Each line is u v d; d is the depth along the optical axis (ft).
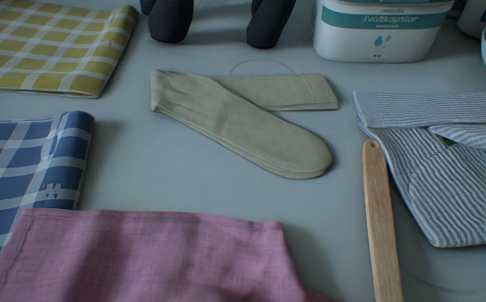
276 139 1.267
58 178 1.065
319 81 1.535
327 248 0.991
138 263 0.925
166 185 1.113
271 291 0.875
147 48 1.674
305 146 1.246
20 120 1.261
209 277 0.898
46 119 1.269
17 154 1.153
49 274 0.868
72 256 0.894
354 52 1.649
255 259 0.935
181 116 1.322
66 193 1.039
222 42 1.759
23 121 1.251
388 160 1.192
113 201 1.062
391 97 1.474
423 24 1.586
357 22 1.563
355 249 0.995
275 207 1.077
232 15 1.966
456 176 1.154
